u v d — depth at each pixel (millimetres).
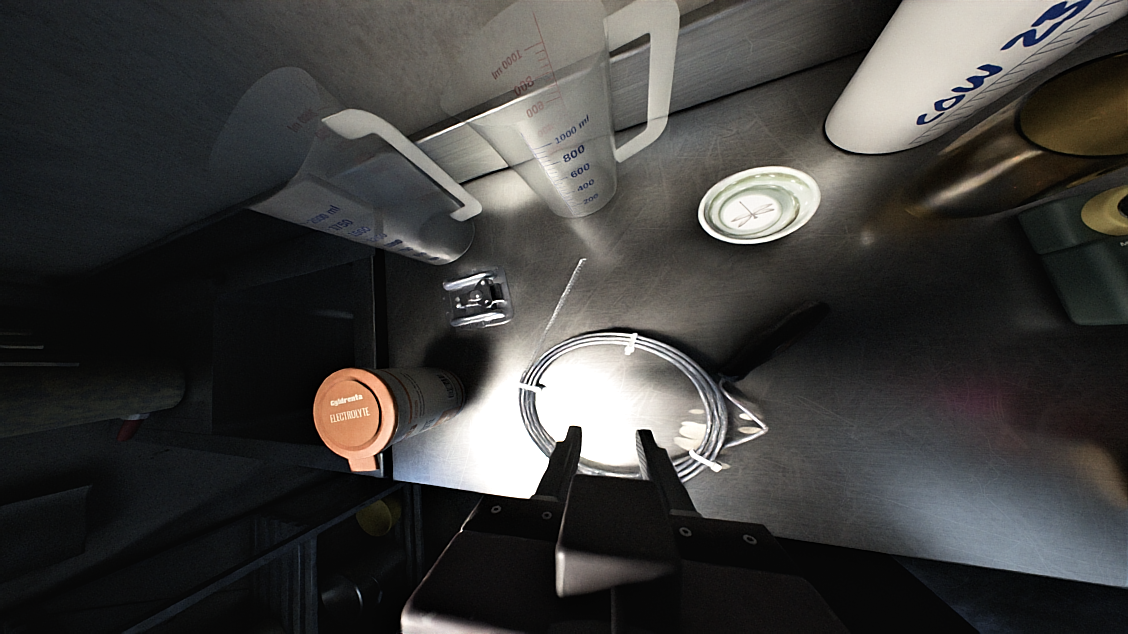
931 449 206
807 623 61
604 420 292
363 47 220
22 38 202
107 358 560
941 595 808
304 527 946
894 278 218
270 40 212
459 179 369
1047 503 185
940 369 206
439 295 381
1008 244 198
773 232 237
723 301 259
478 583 70
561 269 319
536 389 311
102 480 777
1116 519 175
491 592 68
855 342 224
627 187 297
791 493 234
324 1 191
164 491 870
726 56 230
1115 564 174
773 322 229
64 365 493
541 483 129
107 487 782
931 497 204
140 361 590
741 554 80
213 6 191
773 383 242
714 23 206
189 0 187
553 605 65
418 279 397
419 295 394
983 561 194
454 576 72
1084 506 180
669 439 269
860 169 229
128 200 395
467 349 360
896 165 221
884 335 218
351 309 821
